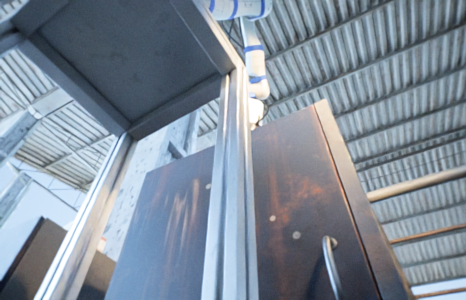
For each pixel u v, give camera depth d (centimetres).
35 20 52.7
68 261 44.9
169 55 60.7
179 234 63.8
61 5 51.1
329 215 49.6
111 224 212.5
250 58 111.5
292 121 72.0
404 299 36.5
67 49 60.1
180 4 50.6
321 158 59.2
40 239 101.0
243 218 32.4
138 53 60.5
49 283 43.6
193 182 74.3
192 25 53.0
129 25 56.8
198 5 51.7
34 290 93.7
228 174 37.0
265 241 52.1
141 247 66.8
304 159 61.3
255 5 102.8
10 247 98.5
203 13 52.5
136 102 68.3
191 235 61.9
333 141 60.8
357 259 42.5
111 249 192.5
